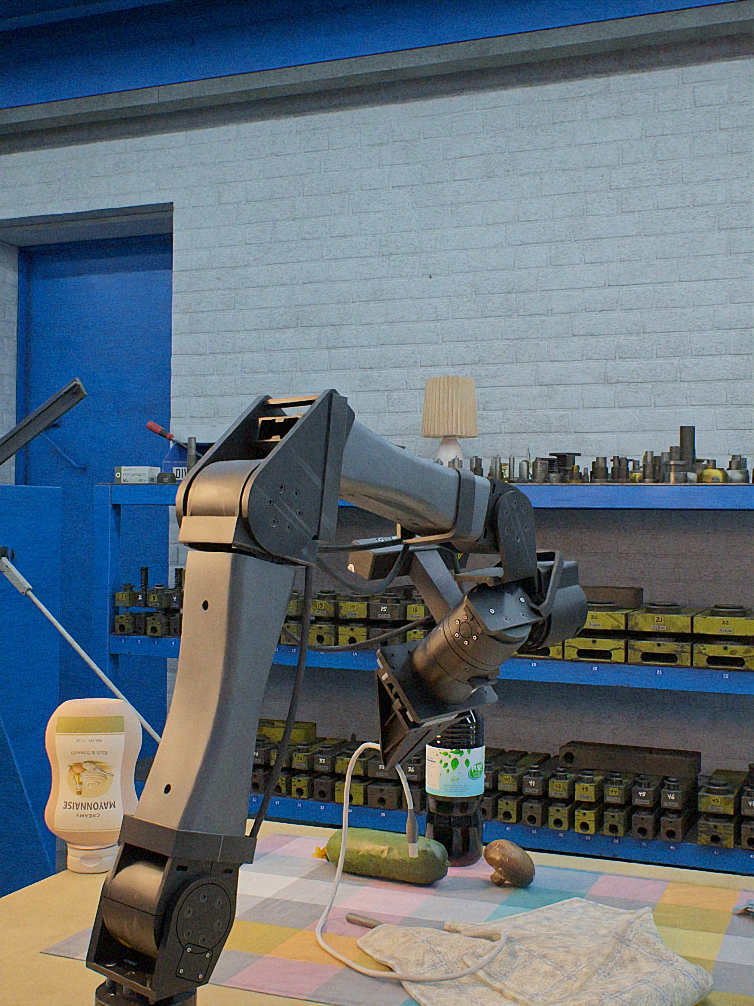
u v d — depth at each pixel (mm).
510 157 3996
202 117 4450
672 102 3797
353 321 4205
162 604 3667
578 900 1211
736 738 3695
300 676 821
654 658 3186
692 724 3746
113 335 5067
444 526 952
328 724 4220
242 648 797
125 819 799
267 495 805
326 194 4254
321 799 3457
